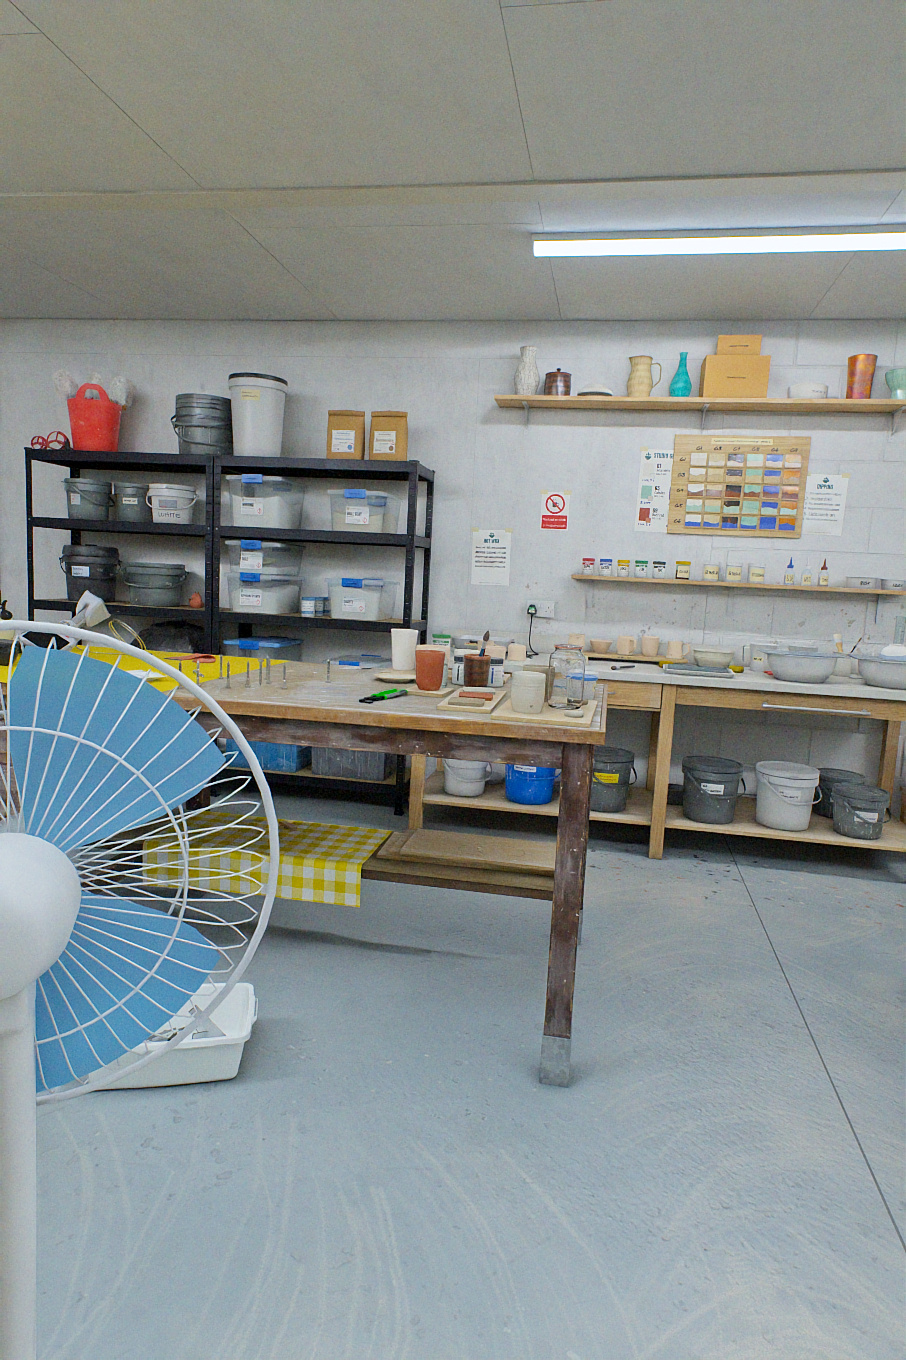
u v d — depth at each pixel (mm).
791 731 4390
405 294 4067
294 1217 1640
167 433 4804
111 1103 1952
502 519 4525
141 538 4909
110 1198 1667
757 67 2184
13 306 4650
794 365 4184
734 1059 2266
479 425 4488
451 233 3318
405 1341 1393
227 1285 1482
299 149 2726
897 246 3084
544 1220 1665
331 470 4461
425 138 2613
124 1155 1786
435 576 4627
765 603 4339
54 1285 1468
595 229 3211
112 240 3597
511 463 4481
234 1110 1947
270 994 2475
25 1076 674
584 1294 1501
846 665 4101
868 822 3737
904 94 2274
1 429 4984
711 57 2152
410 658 2870
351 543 4650
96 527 4467
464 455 4520
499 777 4511
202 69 2322
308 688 2403
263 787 746
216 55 2255
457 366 4472
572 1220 1669
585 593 4493
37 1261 1515
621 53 2152
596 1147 1885
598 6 1985
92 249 3716
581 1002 2524
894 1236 1680
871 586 4102
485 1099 2034
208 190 3052
